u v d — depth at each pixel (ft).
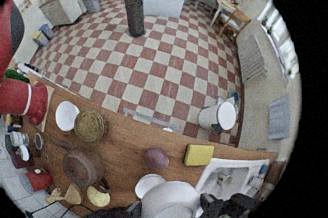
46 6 3.438
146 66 4.528
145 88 4.283
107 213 0.180
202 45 4.782
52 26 5.771
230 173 1.165
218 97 3.861
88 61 4.766
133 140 1.045
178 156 0.976
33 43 4.709
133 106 4.126
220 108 2.554
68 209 0.681
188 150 0.915
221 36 5.030
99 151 1.023
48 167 0.942
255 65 2.738
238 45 4.406
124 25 5.302
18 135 0.837
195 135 3.715
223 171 1.247
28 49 4.454
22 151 0.644
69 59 4.912
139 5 3.244
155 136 1.046
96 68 4.631
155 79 4.361
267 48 1.696
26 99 0.811
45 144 1.038
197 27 5.181
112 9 5.928
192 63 4.500
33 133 1.078
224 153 0.921
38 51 5.551
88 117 0.846
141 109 4.085
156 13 5.338
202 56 4.594
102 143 1.046
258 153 0.785
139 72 4.469
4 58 0.265
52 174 0.915
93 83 4.448
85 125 0.829
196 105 4.015
